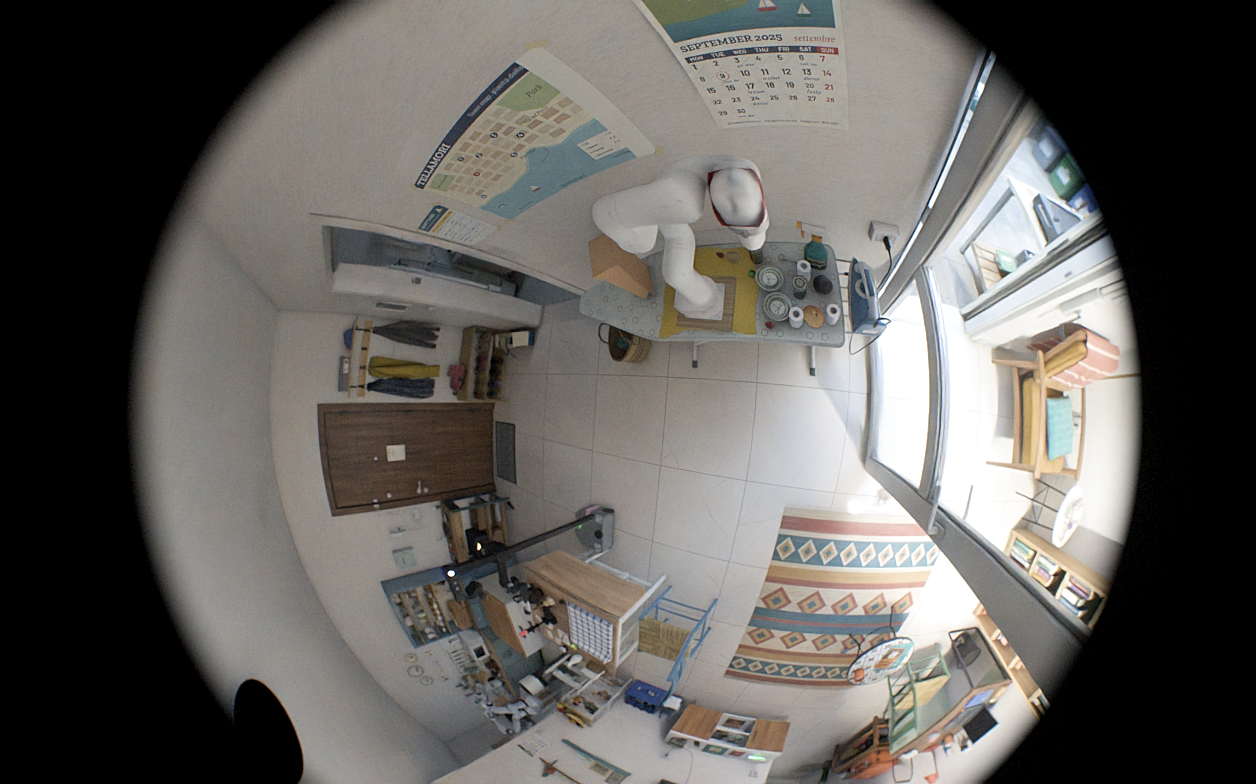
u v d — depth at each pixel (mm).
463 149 346
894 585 967
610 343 1842
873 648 691
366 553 1520
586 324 2275
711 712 1453
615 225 404
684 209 328
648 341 1921
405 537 1995
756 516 1593
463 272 2383
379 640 1261
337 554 1190
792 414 1485
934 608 660
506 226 801
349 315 1357
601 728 1438
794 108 201
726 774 652
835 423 1338
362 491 1608
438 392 2394
